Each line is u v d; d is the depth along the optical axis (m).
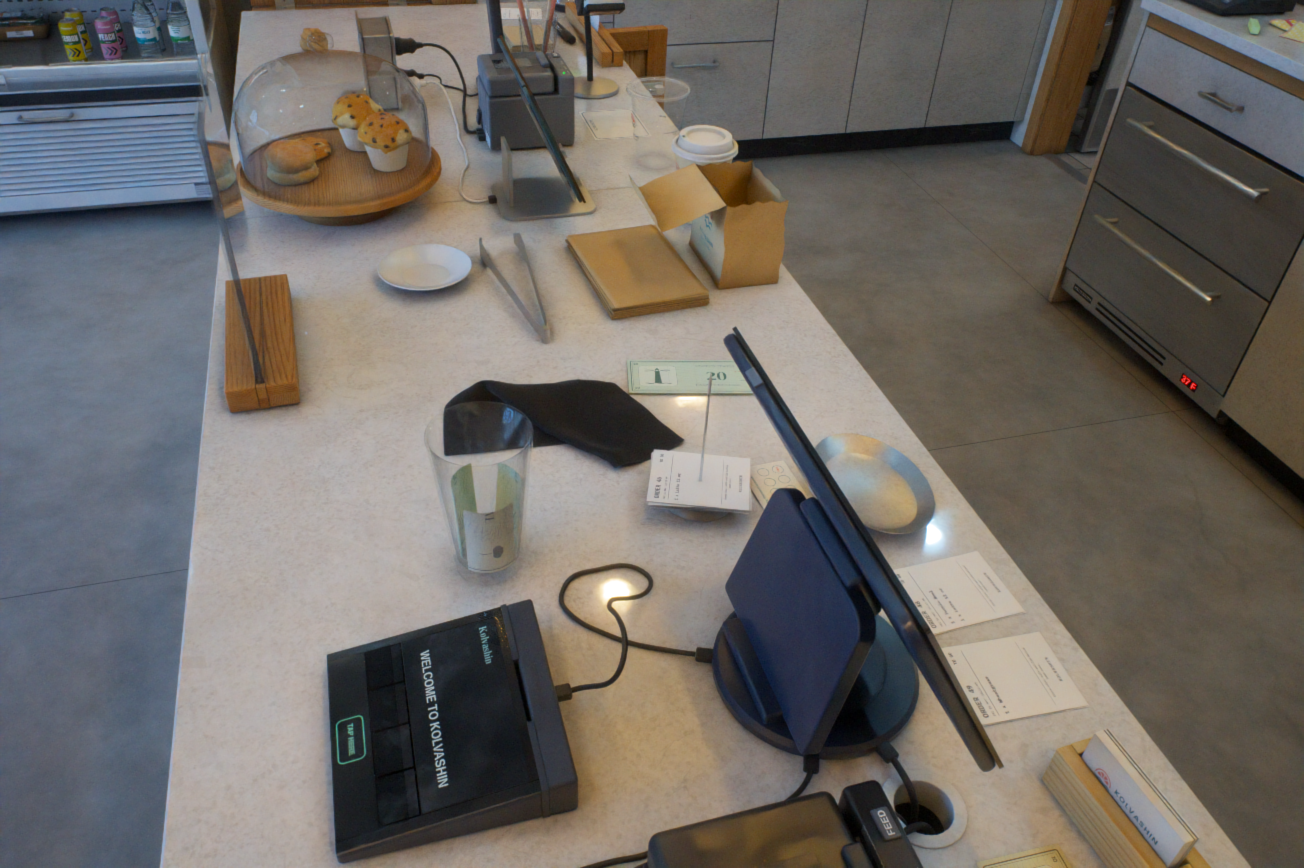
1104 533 2.337
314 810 0.714
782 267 1.371
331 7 2.201
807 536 0.745
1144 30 2.645
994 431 2.625
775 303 1.295
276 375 1.067
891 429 1.096
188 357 2.717
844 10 3.619
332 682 0.780
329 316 1.221
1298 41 2.334
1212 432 2.667
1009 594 0.909
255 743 0.754
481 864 0.689
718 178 1.357
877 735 0.768
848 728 0.770
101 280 3.006
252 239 1.363
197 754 0.745
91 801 1.695
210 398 1.083
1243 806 1.790
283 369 1.076
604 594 0.888
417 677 0.776
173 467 2.365
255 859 0.684
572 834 0.709
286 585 0.879
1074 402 2.745
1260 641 2.098
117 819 1.672
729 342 0.771
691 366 1.168
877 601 0.720
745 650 0.809
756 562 0.814
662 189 1.312
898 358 2.876
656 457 1.005
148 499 2.276
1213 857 0.718
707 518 0.964
